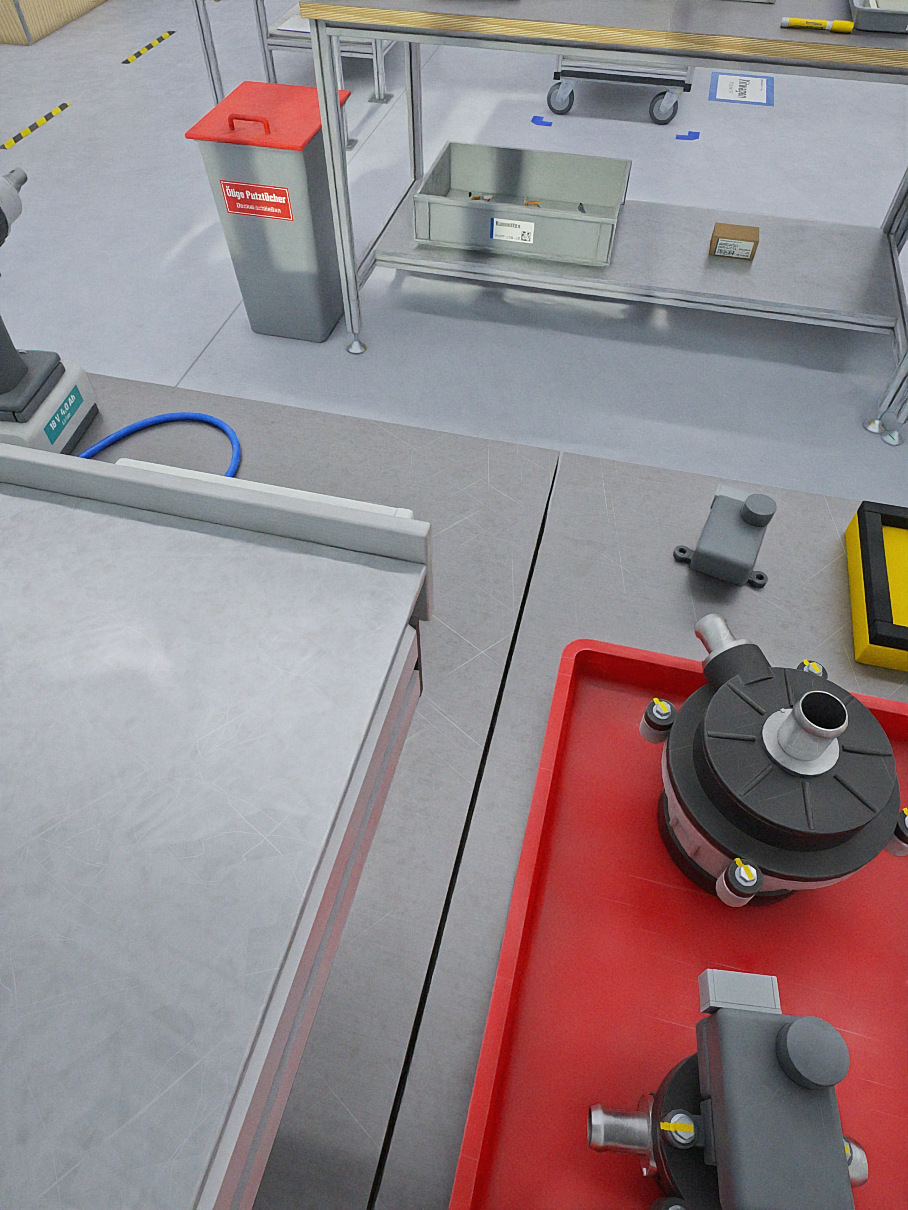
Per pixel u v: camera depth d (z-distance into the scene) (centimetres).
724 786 41.5
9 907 16.6
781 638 62.5
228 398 81.8
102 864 17.2
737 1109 31.9
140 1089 14.6
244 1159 15.4
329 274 233.4
